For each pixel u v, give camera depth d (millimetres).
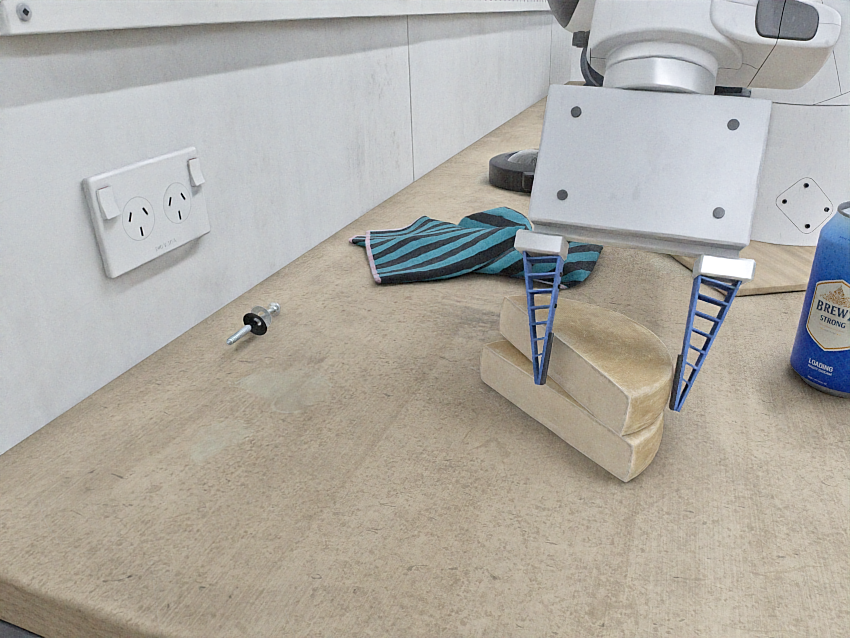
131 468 383
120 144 468
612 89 358
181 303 552
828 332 409
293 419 426
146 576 307
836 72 603
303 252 735
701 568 301
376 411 431
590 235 375
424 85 1023
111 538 331
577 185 362
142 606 291
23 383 416
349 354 505
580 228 371
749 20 329
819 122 625
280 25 637
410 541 324
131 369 494
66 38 414
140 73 477
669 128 349
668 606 282
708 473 362
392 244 692
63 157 424
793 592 285
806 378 431
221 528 336
